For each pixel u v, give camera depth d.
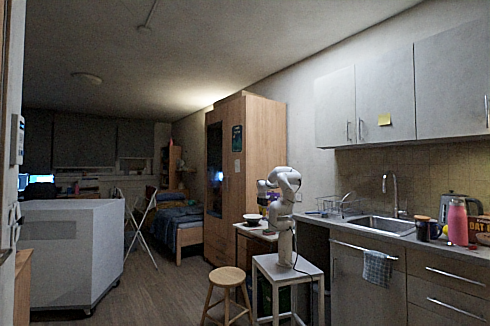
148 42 2.207
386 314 1.285
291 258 1.488
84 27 1.963
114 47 2.297
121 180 5.577
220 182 2.779
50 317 1.943
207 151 3.090
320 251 2.005
